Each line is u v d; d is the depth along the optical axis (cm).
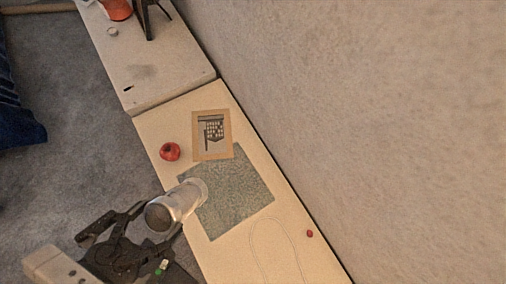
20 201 137.0
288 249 69.5
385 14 20.3
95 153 149.9
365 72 25.5
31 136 134.9
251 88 64.9
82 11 92.8
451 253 27.4
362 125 30.4
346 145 36.1
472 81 17.0
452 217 24.7
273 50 42.2
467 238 24.3
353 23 23.8
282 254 68.9
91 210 137.5
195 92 87.0
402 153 26.5
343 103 31.6
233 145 80.2
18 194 138.3
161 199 35.4
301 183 67.0
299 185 69.8
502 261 22.0
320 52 30.7
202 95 86.8
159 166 76.2
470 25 15.5
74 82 167.6
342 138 36.1
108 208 138.5
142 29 89.1
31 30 181.9
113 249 29.4
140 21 90.0
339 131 35.9
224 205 72.9
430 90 20.1
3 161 144.7
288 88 44.3
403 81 21.9
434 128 21.5
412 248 33.9
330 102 34.3
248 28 47.1
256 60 51.7
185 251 132.7
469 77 17.0
